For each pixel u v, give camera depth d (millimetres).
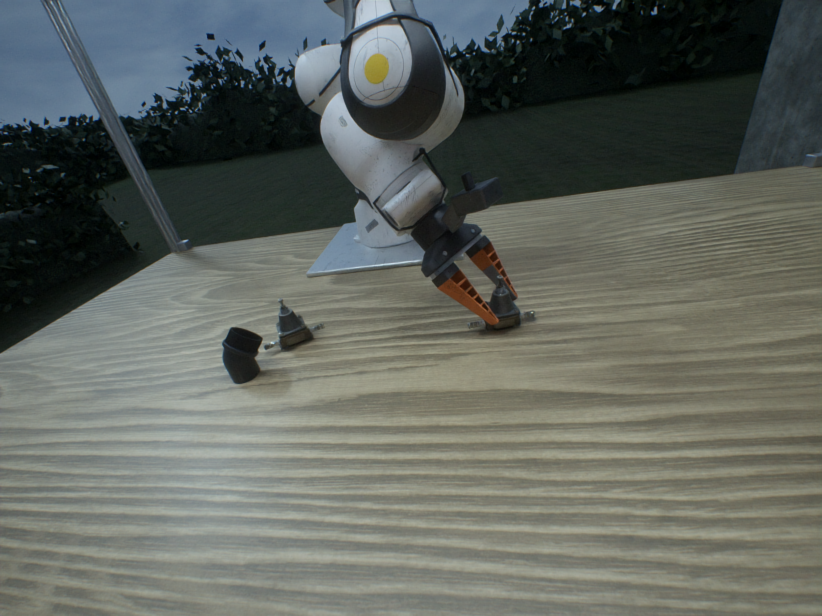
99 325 690
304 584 240
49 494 343
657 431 294
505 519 255
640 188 862
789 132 2027
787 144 2048
